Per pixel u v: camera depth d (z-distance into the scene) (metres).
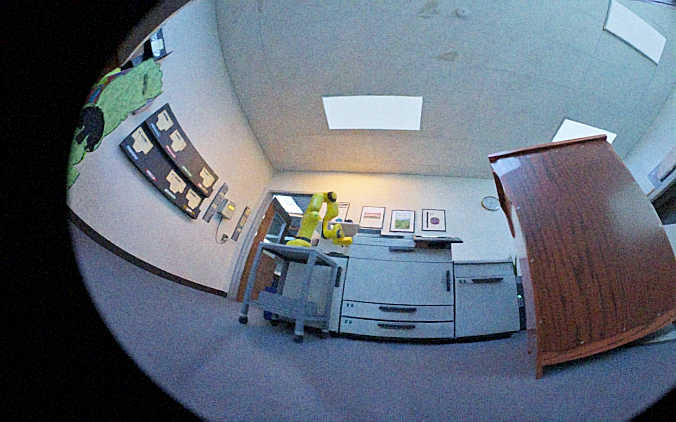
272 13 1.030
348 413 0.174
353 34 1.475
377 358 0.730
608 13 0.721
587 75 1.618
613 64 1.347
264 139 2.699
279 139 2.726
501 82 1.953
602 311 0.390
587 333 0.365
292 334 0.958
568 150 0.838
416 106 2.297
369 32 1.469
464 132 2.655
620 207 0.572
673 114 1.365
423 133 2.699
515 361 0.568
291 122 2.468
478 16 1.262
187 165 1.415
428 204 3.060
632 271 0.416
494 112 2.336
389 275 1.553
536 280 0.565
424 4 1.181
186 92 1.080
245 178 2.549
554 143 0.874
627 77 1.421
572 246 0.583
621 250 0.483
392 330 1.240
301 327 0.839
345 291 1.427
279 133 2.623
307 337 0.980
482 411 0.190
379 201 3.046
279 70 1.742
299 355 0.551
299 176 3.299
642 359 0.148
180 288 0.937
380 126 2.569
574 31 1.154
